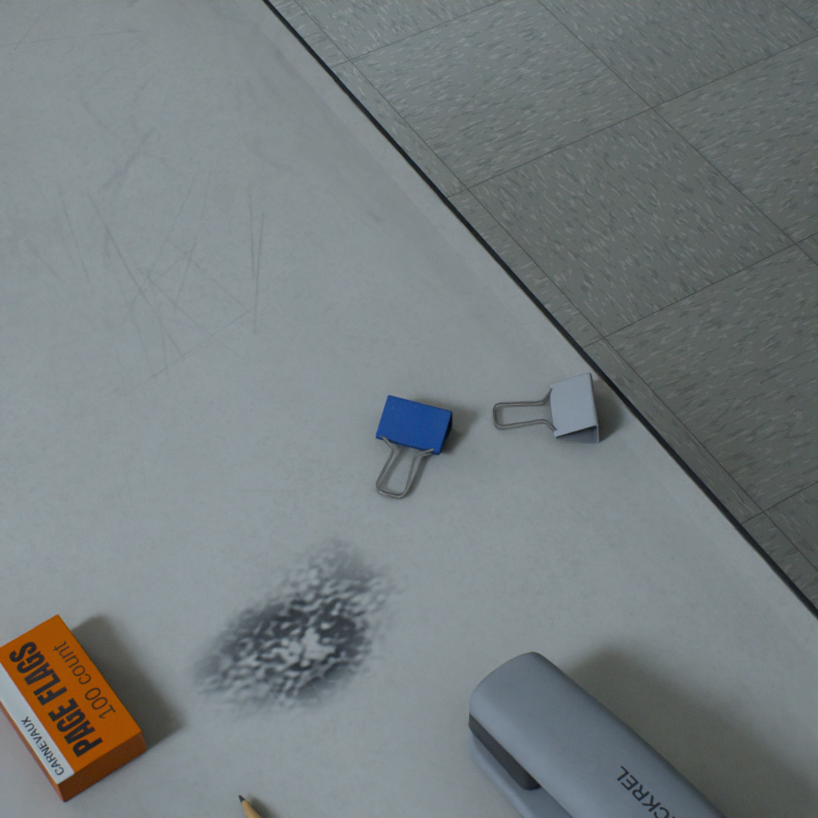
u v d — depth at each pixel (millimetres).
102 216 885
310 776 684
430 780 684
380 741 694
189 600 737
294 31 982
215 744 693
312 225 882
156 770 685
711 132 2257
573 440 790
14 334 833
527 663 670
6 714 692
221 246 872
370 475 780
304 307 846
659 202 2172
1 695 686
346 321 840
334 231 879
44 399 807
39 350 826
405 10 2415
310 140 923
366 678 713
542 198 2175
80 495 772
